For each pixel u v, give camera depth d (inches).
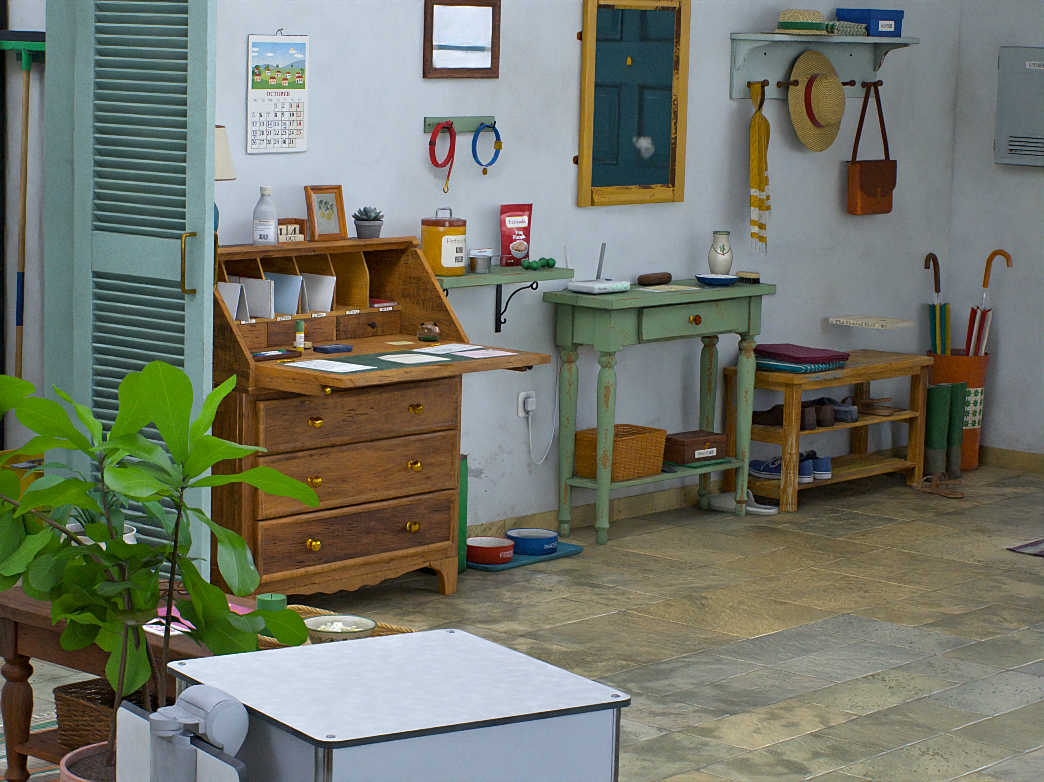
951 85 415.26
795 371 372.11
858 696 272.05
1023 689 276.75
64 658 219.12
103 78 283.67
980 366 409.69
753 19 375.02
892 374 389.17
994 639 299.17
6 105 354.18
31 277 353.84
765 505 378.19
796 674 280.54
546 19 342.10
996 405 416.92
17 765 225.73
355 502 299.45
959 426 403.87
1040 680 280.78
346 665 137.34
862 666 284.83
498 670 137.19
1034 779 243.59
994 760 249.58
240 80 303.87
